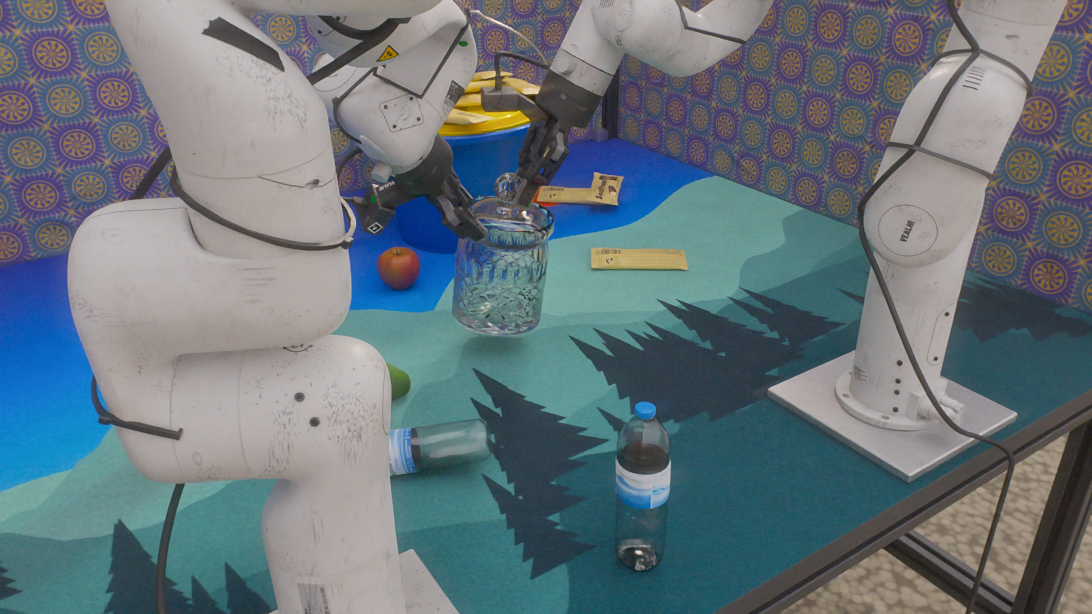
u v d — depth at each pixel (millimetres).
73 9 1377
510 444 988
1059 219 1234
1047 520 1316
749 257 1436
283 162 440
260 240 457
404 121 768
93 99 1441
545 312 1276
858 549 909
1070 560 1334
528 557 827
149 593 797
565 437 997
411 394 1085
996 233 1319
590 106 1036
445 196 953
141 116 1491
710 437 992
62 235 1495
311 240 472
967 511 1967
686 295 1316
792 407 1029
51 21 1367
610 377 1111
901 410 981
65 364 1170
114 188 1512
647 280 1366
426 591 774
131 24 406
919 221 810
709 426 1011
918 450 943
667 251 1421
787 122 1609
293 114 436
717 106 1754
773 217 1593
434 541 849
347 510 568
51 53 1383
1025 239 1283
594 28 996
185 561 833
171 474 542
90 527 879
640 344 1185
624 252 1419
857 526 856
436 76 761
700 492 906
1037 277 1283
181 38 404
